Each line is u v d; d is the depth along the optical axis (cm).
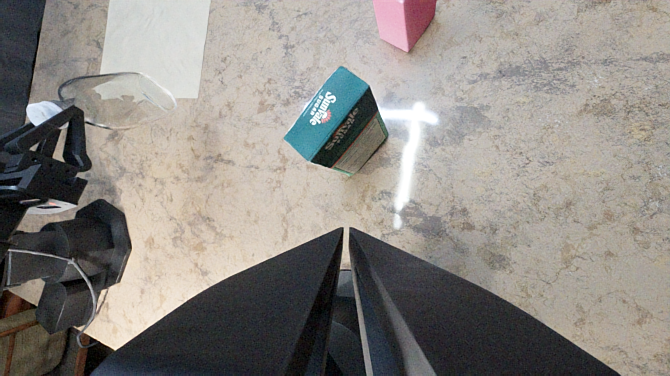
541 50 32.5
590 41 30.9
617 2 30.3
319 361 5.8
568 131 31.1
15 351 130.0
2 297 153.1
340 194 40.0
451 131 35.3
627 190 29.1
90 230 51.7
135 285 53.0
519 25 33.5
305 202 41.8
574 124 31.0
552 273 30.8
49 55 68.1
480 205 33.7
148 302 51.6
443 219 35.0
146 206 53.3
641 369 27.9
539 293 31.1
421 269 5.3
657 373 27.4
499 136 33.5
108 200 57.2
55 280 48.4
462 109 35.1
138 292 52.7
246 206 45.4
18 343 131.1
